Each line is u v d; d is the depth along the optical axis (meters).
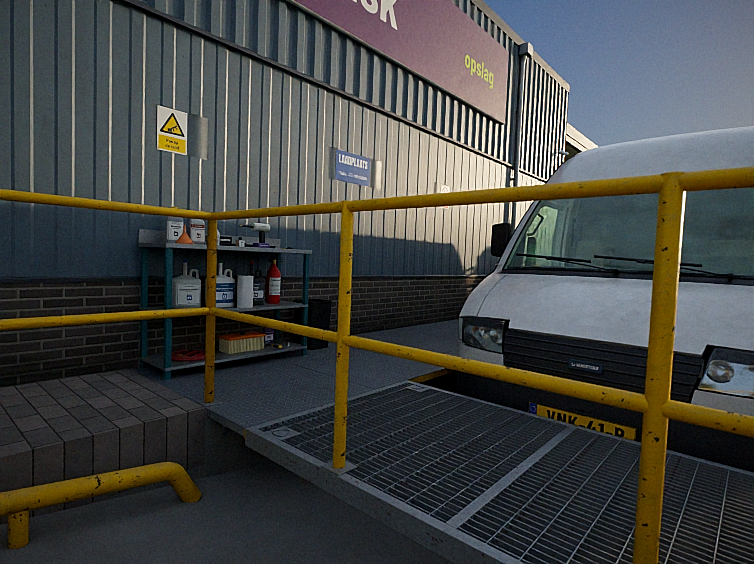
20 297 2.508
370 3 4.355
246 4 3.444
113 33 2.773
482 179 6.457
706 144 3.434
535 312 2.682
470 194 1.267
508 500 1.500
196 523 1.851
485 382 2.666
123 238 2.891
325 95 4.109
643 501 0.984
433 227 5.586
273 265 3.515
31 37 2.469
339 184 4.316
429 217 5.496
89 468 1.888
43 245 2.572
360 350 3.837
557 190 1.102
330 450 1.857
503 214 7.052
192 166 3.200
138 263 2.965
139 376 2.794
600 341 2.332
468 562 1.253
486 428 2.162
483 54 6.080
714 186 0.900
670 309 0.949
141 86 2.910
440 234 5.717
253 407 2.306
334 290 4.357
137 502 1.960
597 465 1.796
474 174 6.278
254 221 3.624
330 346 3.961
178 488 1.975
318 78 3.995
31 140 2.497
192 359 2.912
